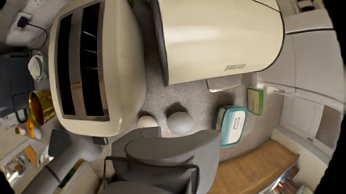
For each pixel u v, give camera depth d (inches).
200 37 6.43
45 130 13.60
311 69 13.31
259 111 11.25
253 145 58.30
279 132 50.06
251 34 6.28
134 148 3.12
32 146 21.97
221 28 6.09
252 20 5.69
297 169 18.75
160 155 2.70
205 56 7.47
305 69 16.55
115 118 5.62
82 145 8.21
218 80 13.08
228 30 6.16
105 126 5.68
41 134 13.08
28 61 9.80
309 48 12.15
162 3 5.30
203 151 3.19
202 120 13.87
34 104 6.81
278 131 51.33
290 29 17.90
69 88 6.20
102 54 5.08
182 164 2.69
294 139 34.02
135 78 7.51
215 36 6.42
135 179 2.21
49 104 7.30
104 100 5.39
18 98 7.16
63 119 5.54
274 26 5.71
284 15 22.11
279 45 6.75
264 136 57.85
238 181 37.44
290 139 37.19
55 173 3.85
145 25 11.73
